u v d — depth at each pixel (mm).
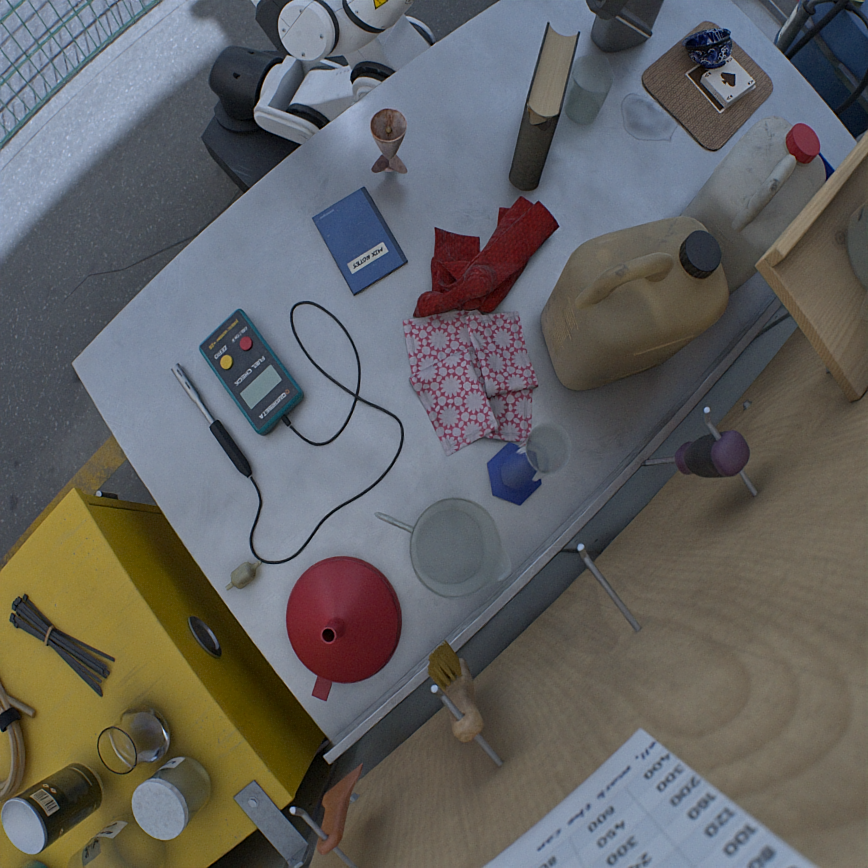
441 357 950
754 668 297
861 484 340
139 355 955
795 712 237
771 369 800
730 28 1035
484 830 391
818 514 367
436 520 924
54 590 808
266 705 953
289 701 1059
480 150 994
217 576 914
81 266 1835
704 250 684
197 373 951
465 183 986
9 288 1831
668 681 371
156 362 954
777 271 450
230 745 784
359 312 961
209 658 886
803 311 447
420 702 1158
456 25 1933
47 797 614
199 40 1936
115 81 1922
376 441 938
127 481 1753
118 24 1848
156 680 794
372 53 1205
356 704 892
